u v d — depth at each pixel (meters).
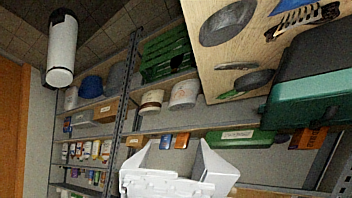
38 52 1.506
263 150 0.919
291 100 0.333
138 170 0.176
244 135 0.805
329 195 0.592
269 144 0.742
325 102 0.325
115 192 1.737
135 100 1.340
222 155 1.056
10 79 1.698
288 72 0.330
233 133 0.836
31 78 1.773
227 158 1.037
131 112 1.563
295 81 0.323
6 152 1.859
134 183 0.179
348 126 0.654
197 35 0.352
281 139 0.823
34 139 1.976
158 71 1.356
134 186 0.177
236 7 0.277
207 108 1.110
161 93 1.127
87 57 1.512
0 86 1.655
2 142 1.794
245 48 0.375
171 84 1.046
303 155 0.816
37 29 1.242
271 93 0.355
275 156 0.886
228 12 0.284
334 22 0.291
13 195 2.042
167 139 1.077
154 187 0.166
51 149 2.145
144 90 1.157
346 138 0.699
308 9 0.279
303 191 0.635
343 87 0.285
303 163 0.817
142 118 1.474
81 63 1.611
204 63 0.438
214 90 0.570
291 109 0.370
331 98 0.309
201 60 0.427
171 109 1.115
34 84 1.813
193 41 0.369
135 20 1.091
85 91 1.885
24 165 1.943
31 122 1.895
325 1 0.265
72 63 1.182
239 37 0.347
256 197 0.760
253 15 0.298
